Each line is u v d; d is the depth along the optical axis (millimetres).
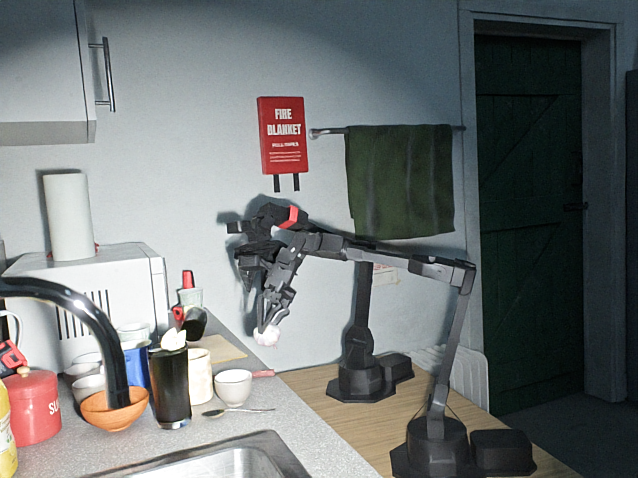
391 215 2116
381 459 1157
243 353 1343
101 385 1041
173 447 880
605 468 2267
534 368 2821
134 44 1760
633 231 2763
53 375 965
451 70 2285
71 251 1358
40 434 929
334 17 2044
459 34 2274
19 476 820
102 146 1745
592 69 2772
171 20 1802
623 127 2730
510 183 2682
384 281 2227
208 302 1930
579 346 2949
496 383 2719
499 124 2624
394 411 1389
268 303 1145
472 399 2015
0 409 798
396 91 2182
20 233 1668
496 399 2757
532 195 2749
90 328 541
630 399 2885
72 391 1131
